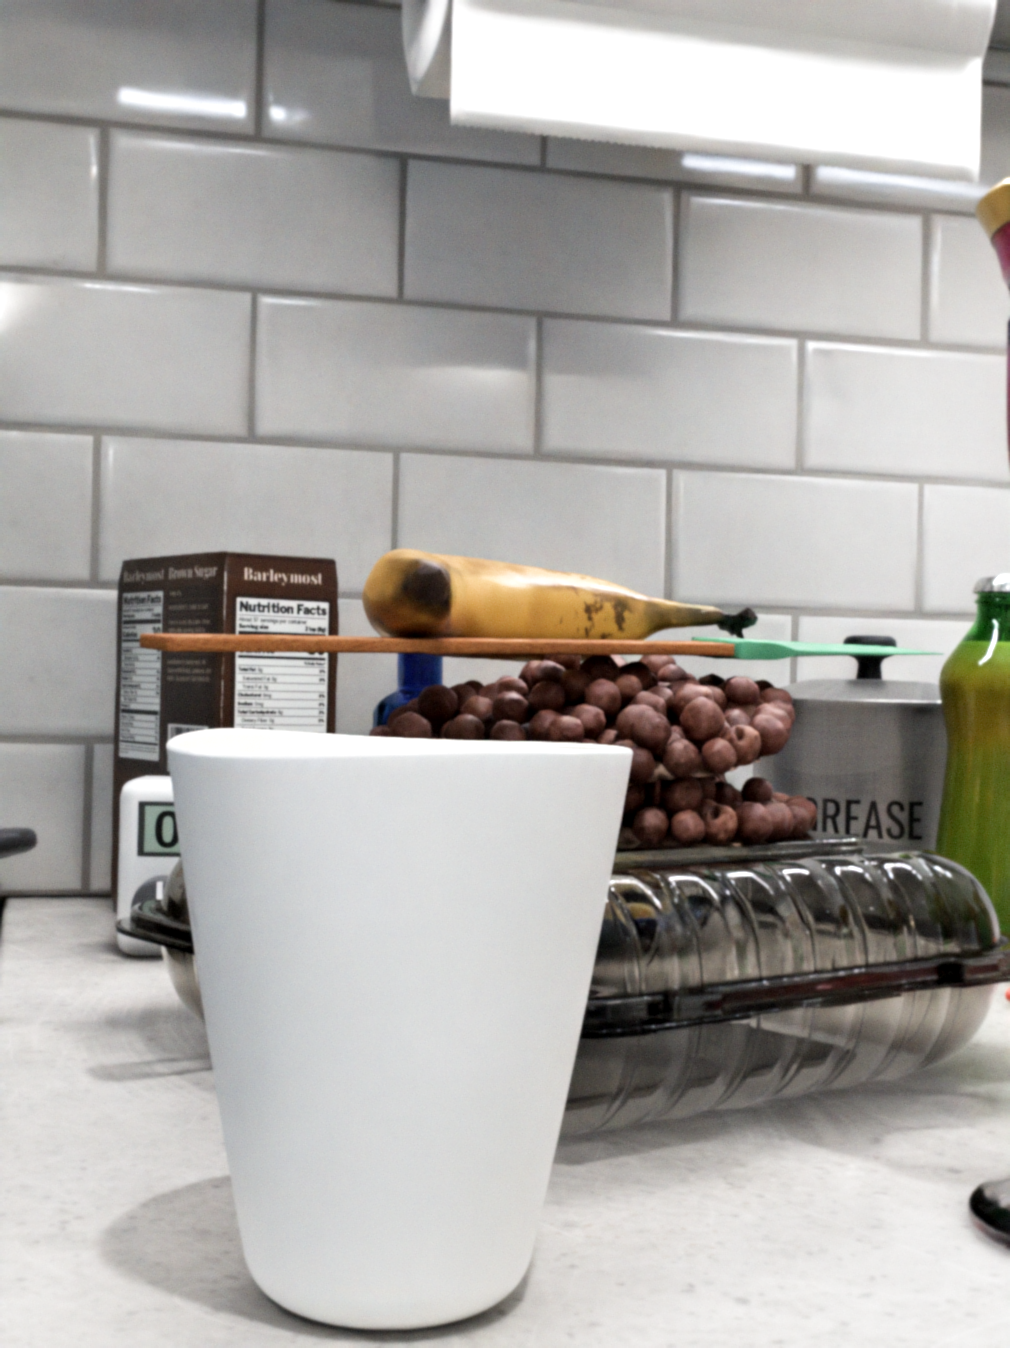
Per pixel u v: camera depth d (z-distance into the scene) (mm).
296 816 278
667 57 705
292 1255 292
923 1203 379
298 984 282
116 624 867
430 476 909
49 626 858
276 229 887
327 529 895
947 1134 439
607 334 935
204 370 878
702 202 949
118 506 867
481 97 684
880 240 979
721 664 953
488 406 917
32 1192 372
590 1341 295
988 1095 483
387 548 903
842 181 971
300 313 891
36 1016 561
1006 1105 472
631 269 938
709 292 950
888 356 979
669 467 946
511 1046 289
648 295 941
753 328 959
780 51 719
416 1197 286
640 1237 351
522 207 922
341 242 896
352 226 898
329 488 895
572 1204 372
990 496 996
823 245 969
